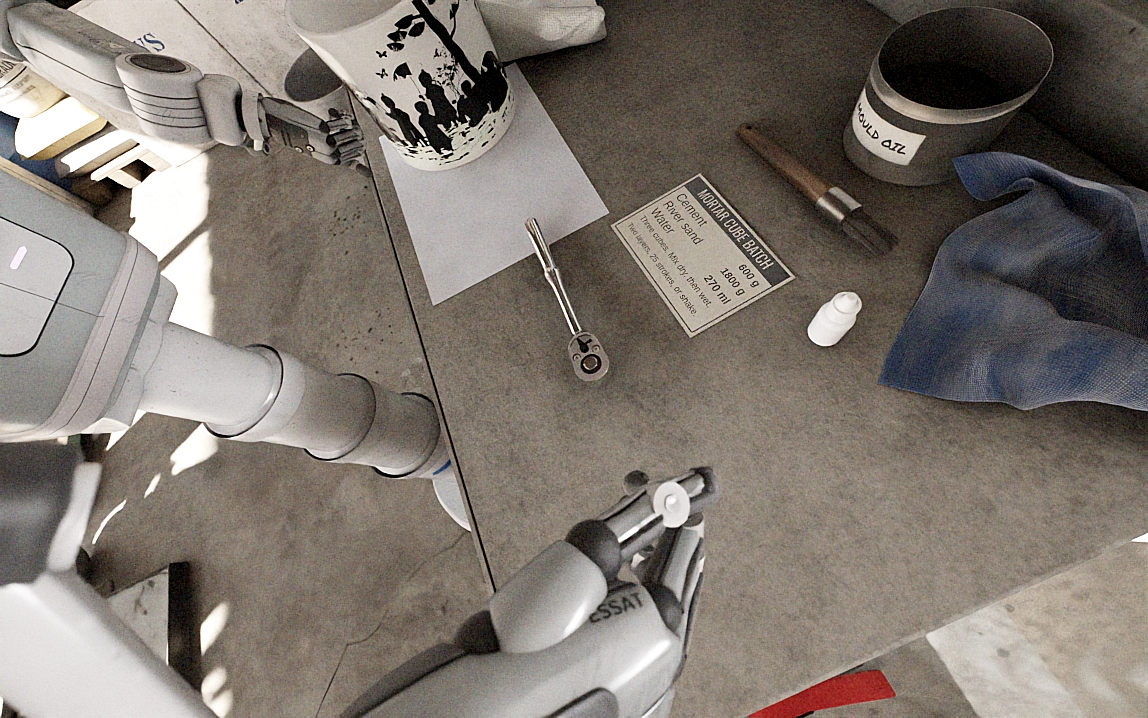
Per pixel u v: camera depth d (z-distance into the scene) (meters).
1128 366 0.243
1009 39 0.322
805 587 0.279
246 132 0.424
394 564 1.215
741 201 0.395
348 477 1.350
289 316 1.666
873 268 0.344
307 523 1.326
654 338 0.367
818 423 0.313
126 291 0.340
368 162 0.547
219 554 1.359
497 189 0.473
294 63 1.528
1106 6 0.291
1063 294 0.298
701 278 0.375
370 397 0.624
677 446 0.330
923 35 0.345
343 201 1.837
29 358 0.284
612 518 0.102
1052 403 0.284
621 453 0.338
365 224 1.753
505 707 0.070
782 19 0.465
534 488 0.344
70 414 0.303
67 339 0.304
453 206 0.479
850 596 0.272
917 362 0.310
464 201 0.478
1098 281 0.301
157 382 0.382
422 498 1.266
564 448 0.350
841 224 0.352
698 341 0.356
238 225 1.950
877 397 0.310
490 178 0.481
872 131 0.345
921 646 0.890
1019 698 0.830
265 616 1.249
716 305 0.362
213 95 0.377
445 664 0.075
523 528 0.335
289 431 0.513
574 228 0.428
